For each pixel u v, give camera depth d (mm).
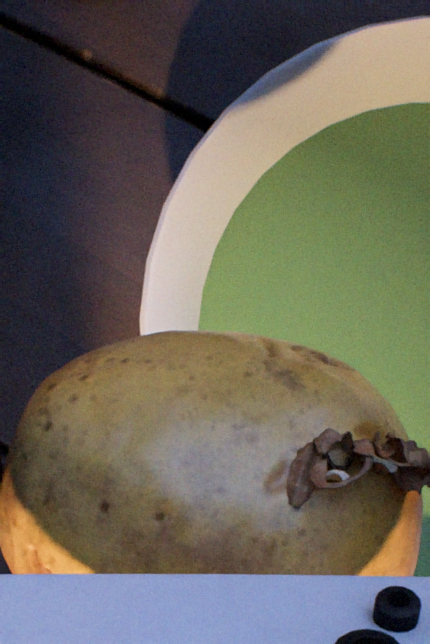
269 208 332
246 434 129
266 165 325
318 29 364
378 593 75
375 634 69
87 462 134
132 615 78
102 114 379
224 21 367
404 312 333
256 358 137
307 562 128
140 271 389
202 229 319
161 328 309
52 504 138
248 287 337
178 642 74
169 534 130
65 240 390
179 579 83
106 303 393
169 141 379
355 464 131
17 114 382
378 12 359
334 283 334
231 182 316
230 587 81
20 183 387
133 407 134
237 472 128
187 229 309
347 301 335
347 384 138
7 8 374
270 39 366
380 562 135
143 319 299
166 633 75
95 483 134
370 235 330
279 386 133
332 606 78
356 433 133
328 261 333
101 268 391
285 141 320
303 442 129
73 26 373
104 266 390
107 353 145
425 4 357
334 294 335
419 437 340
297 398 132
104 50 374
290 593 80
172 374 136
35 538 141
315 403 132
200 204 307
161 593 81
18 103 381
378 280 332
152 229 386
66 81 378
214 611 78
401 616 73
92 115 380
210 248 332
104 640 75
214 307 340
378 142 323
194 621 77
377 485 133
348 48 281
